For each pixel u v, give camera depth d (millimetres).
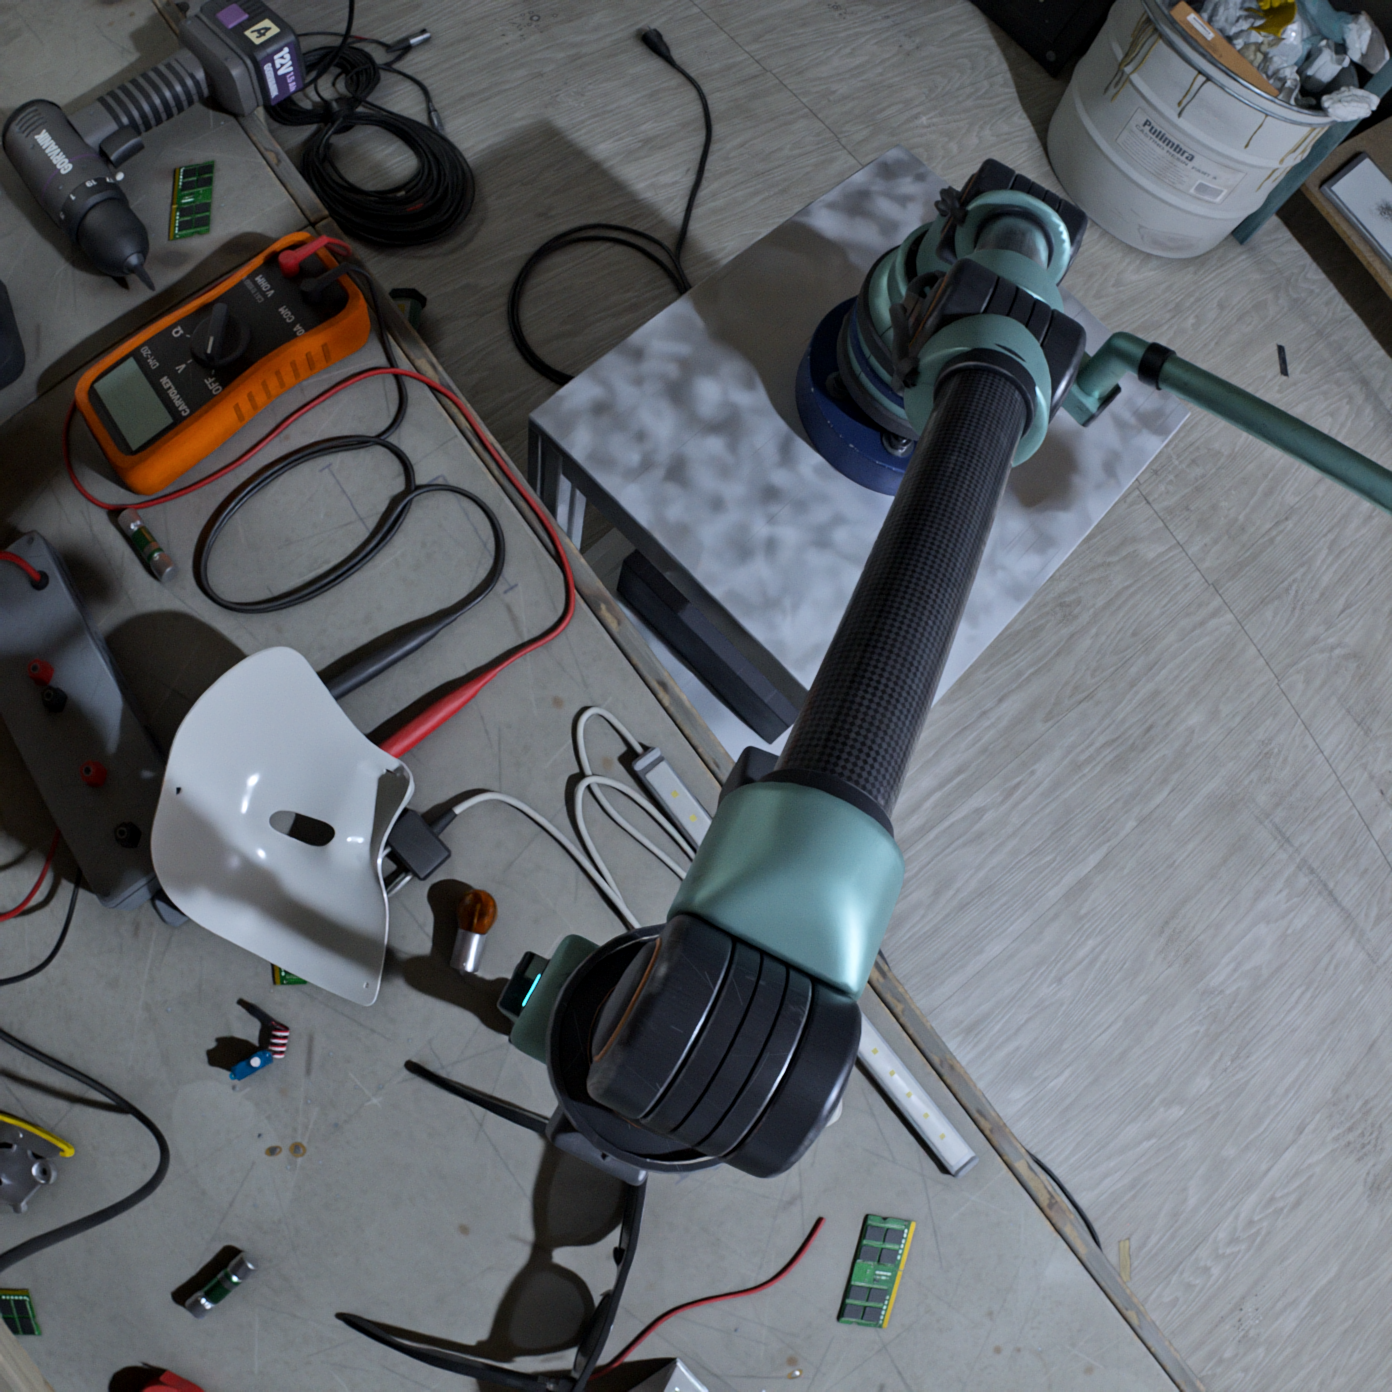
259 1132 555
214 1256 532
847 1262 584
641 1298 564
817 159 1731
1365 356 1840
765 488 885
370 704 622
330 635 627
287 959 573
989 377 355
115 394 599
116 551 619
